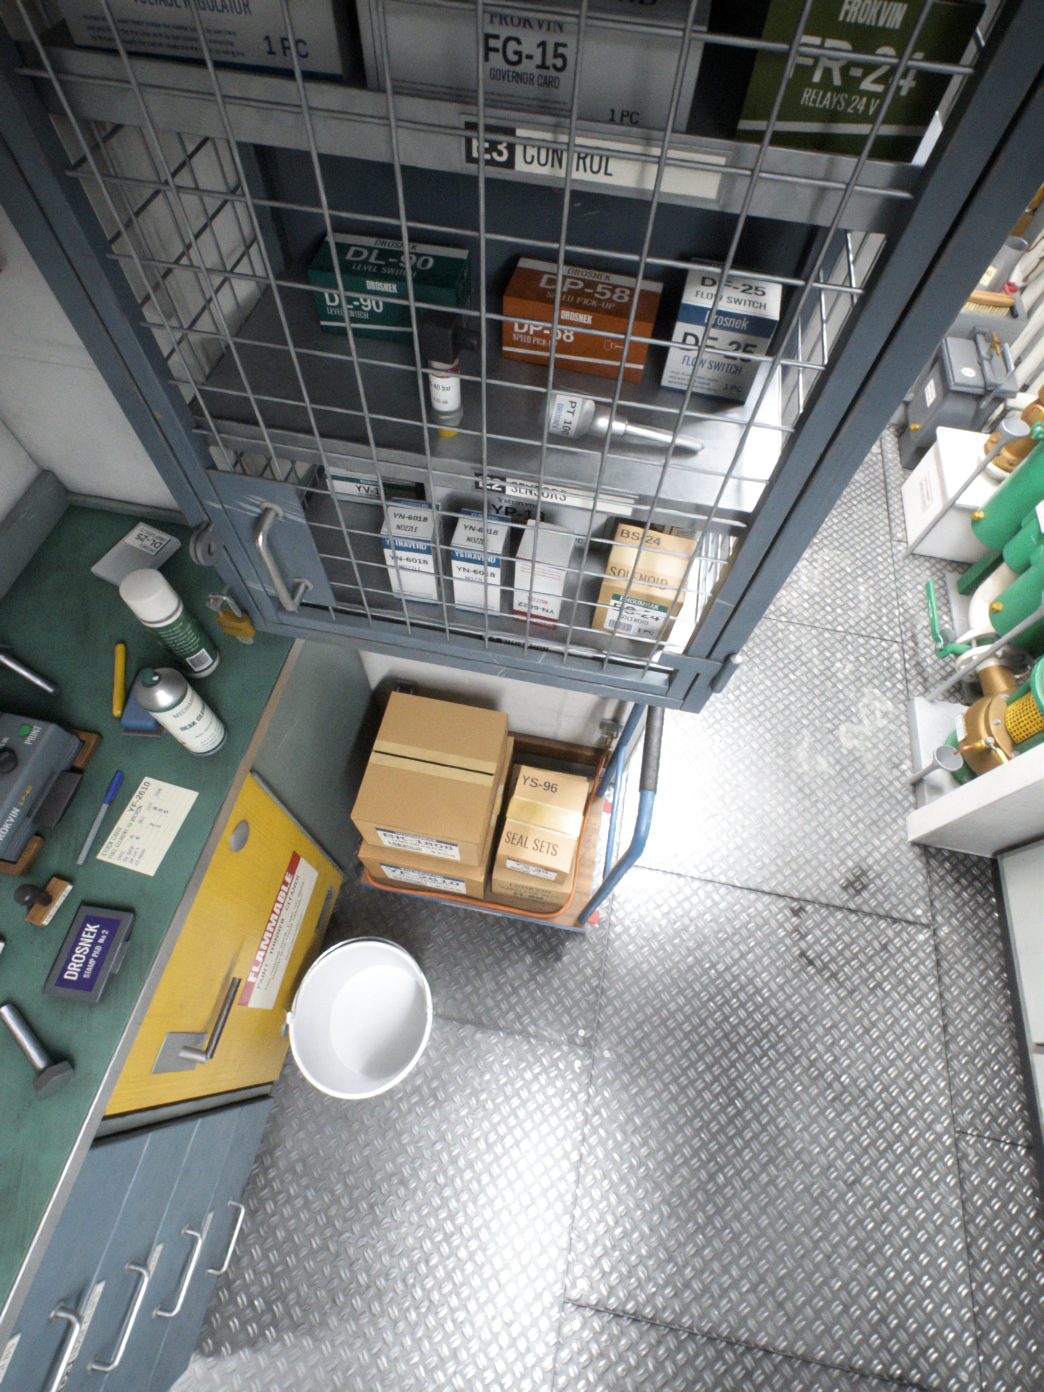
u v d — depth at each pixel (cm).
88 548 119.2
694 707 82.5
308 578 74.5
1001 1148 157.9
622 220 65.1
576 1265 144.3
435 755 137.8
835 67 33.5
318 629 84.0
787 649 225.2
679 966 174.8
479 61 32.3
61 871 91.8
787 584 238.9
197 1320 128.3
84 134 67.3
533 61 35.5
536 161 37.7
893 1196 152.6
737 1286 143.7
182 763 100.1
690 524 60.3
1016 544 190.4
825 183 34.2
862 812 197.8
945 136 31.5
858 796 200.2
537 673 82.9
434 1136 154.6
